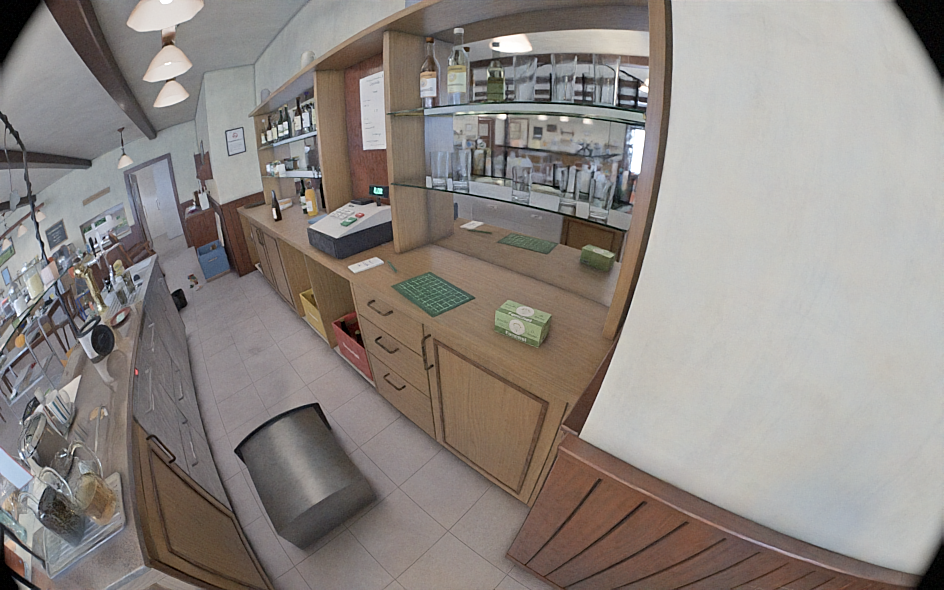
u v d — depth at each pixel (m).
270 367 1.950
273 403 1.673
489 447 1.091
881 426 0.097
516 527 1.130
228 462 1.254
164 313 1.505
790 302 0.188
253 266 3.368
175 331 1.666
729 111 0.164
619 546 0.491
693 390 0.301
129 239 3.405
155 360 0.984
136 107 1.444
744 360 0.243
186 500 0.594
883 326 0.098
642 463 0.396
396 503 1.223
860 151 0.076
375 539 1.059
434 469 1.393
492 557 1.012
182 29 0.821
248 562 0.690
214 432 1.401
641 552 0.454
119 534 0.213
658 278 0.288
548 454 0.883
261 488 0.969
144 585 0.190
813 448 0.185
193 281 3.203
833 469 0.157
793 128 0.125
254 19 1.220
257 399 1.683
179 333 1.783
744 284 0.221
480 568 0.970
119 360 0.652
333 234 1.307
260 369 1.923
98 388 0.514
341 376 1.925
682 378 0.307
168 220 5.307
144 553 0.223
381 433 1.565
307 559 0.920
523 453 0.959
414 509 1.204
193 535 0.487
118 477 0.313
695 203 0.229
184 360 1.603
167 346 1.298
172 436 0.787
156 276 1.571
